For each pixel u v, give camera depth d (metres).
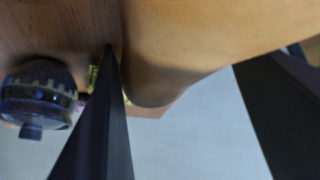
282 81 0.065
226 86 0.581
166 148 0.507
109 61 0.090
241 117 0.537
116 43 0.205
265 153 0.086
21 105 0.200
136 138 0.522
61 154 0.062
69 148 0.063
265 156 0.087
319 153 0.059
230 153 0.497
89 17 0.174
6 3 0.169
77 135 0.066
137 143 0.516
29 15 0.180
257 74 0.077
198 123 0.534
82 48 0.220
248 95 0.087
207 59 0.056
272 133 0.078
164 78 0.074
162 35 0.054
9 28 0.201
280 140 0.074
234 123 0.531
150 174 0.481
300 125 0.063
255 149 0.500
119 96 0.093
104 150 0.060
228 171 0.479
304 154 0.065
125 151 0.085
